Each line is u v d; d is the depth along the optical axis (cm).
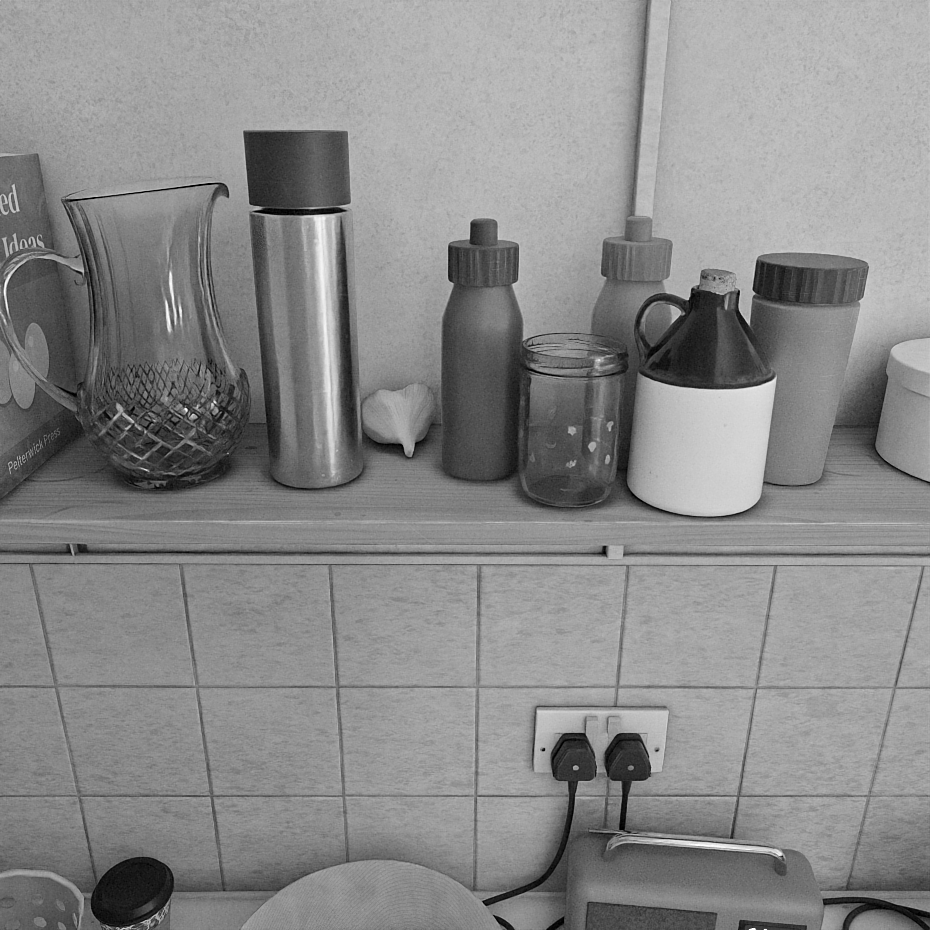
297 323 62.8
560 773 93.7
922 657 92.5
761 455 63.4
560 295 78.3
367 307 78.6
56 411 75.0
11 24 69.7
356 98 72.0
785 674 93.3
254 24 69.8
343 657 92.0
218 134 72.9
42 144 73.1
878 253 77.1
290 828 101.0
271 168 59.1
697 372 60.4
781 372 66.0
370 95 71.9
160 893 91.3
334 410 66.1
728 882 88.4
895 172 74.5
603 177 74.5
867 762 97.9
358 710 94.7
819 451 68.6
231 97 71.9
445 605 89.7
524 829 101.3
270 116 72.4
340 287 63.3
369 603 89.5
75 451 75.4
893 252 77.1
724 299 60.8
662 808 100.2
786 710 95.1
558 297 78.4
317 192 59.9
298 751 96.7
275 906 93.0
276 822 100.6
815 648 92.0
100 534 63.1
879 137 73.4
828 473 72.0
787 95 72.1
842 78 71.6
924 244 76.8
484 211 75.5
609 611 90.1
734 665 92.8
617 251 66.5
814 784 99.1
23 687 93.3
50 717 94.7
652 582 88.9
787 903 86.6
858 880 104.8
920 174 74.6
